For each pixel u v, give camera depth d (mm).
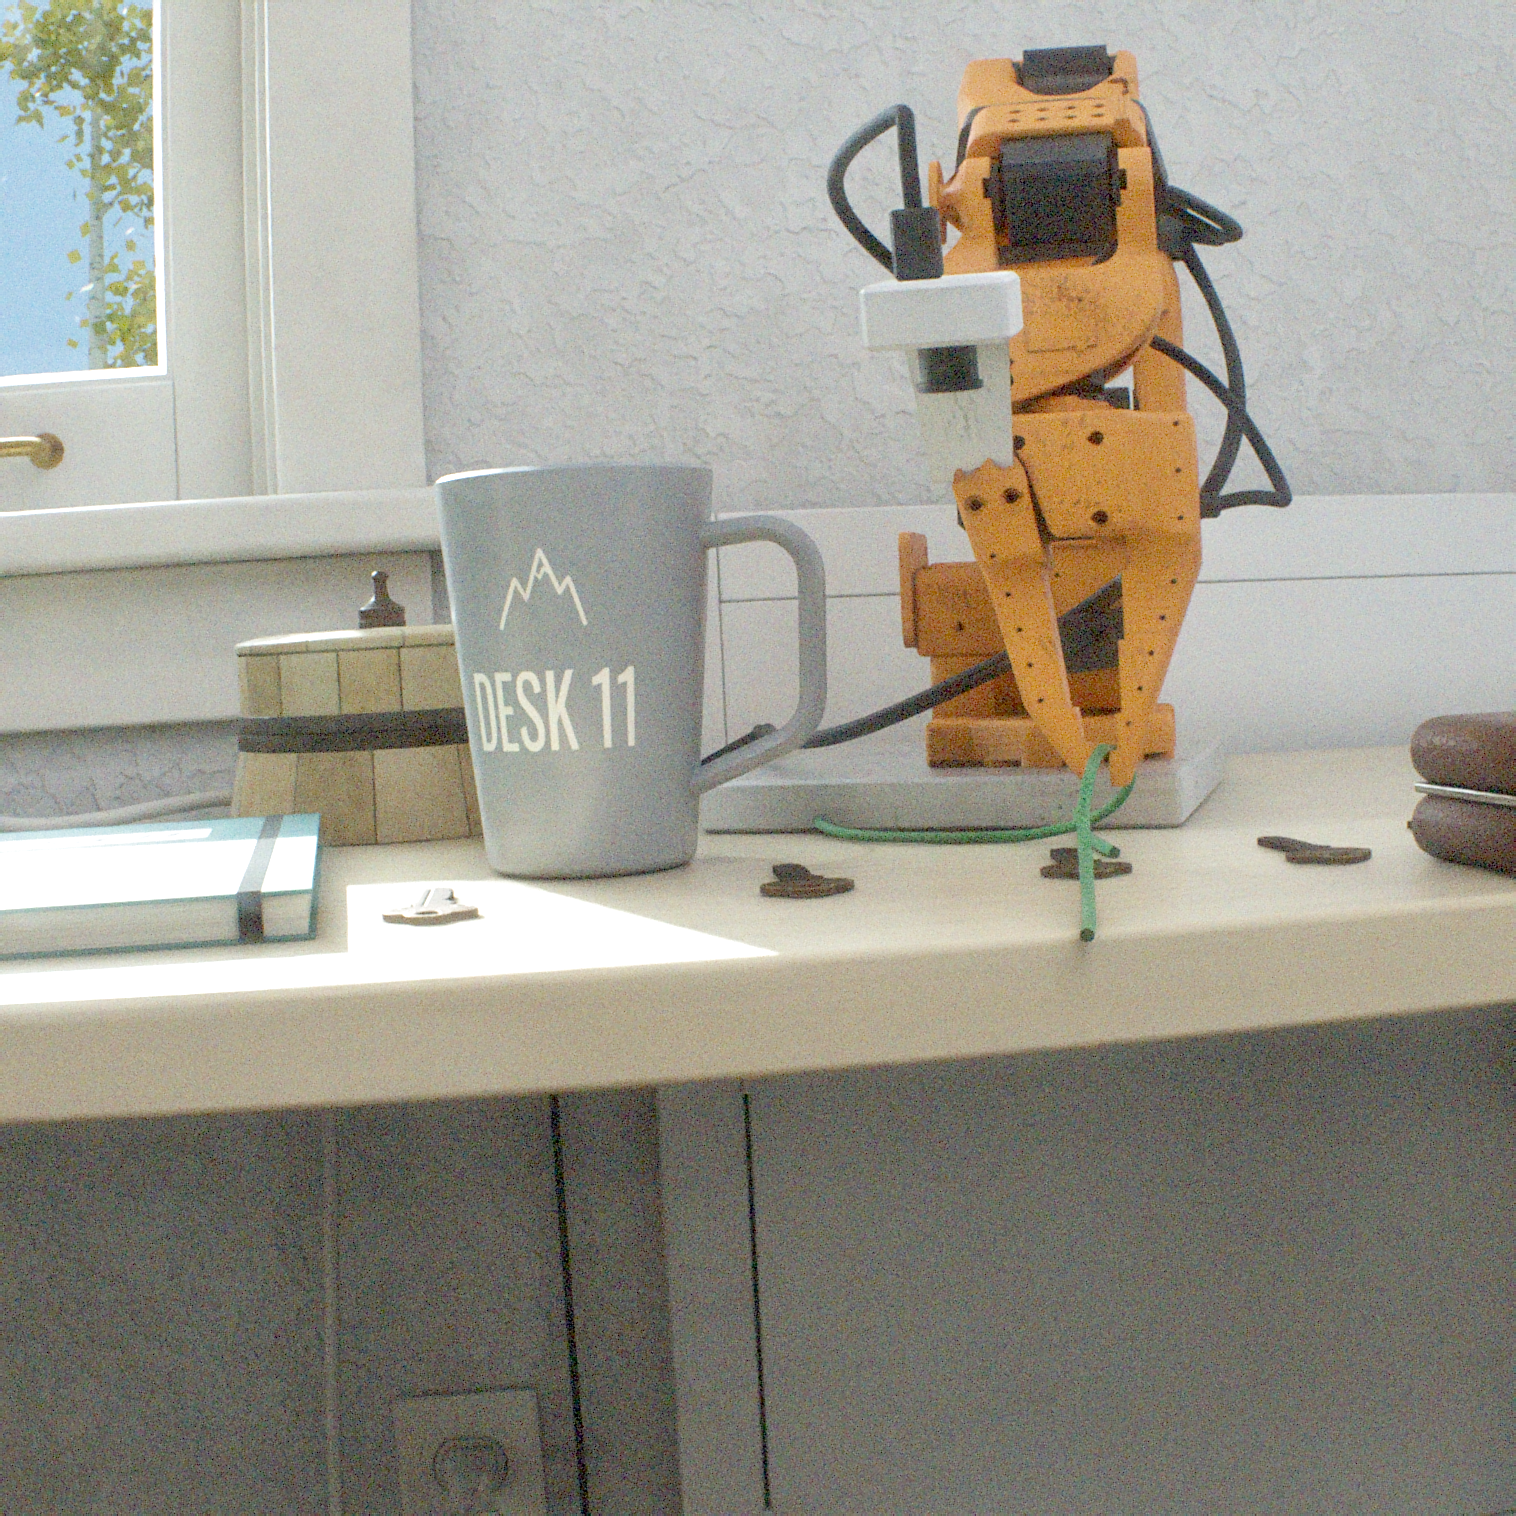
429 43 856
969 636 704
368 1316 895
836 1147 904
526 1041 425
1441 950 456
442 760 703
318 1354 893
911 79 891
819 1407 912
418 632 700
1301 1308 947
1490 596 935
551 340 875
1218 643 915
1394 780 746
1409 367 938
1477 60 933
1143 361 664
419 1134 892
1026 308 525
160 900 471
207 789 867
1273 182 921
